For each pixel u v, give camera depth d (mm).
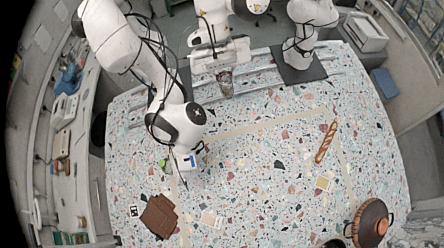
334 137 805
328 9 545
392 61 1226
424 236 348
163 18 2343
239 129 823
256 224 681
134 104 882
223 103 869
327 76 897
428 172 1402
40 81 481
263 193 726
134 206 690
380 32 1087
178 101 461
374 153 770
